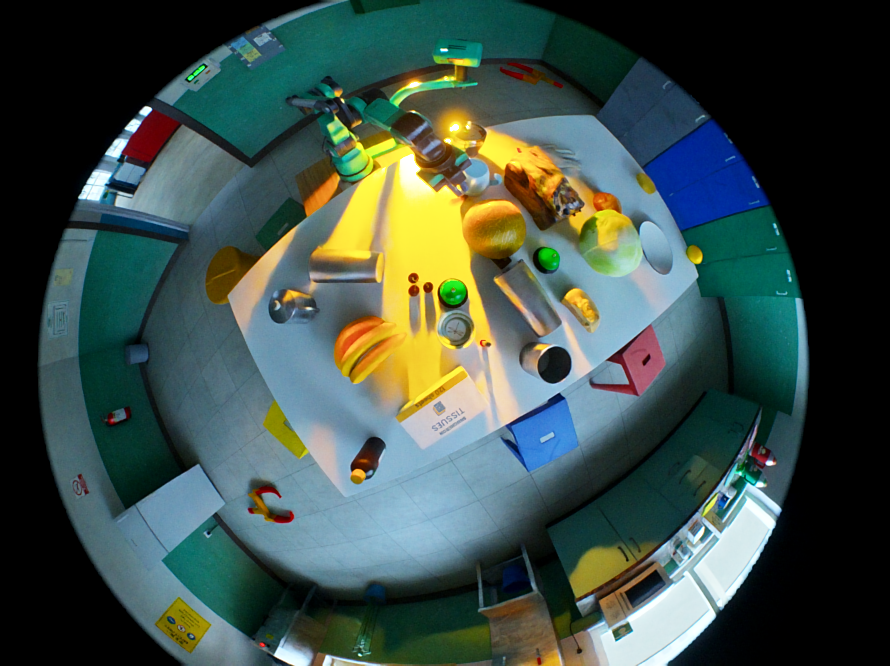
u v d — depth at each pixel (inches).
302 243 21.89
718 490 18.83
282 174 47.02
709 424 33.95
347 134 13.59
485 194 19.58
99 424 27.27
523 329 21.57
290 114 34.57
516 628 33.42
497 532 59.07
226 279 37.53
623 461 52.33
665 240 16.82
